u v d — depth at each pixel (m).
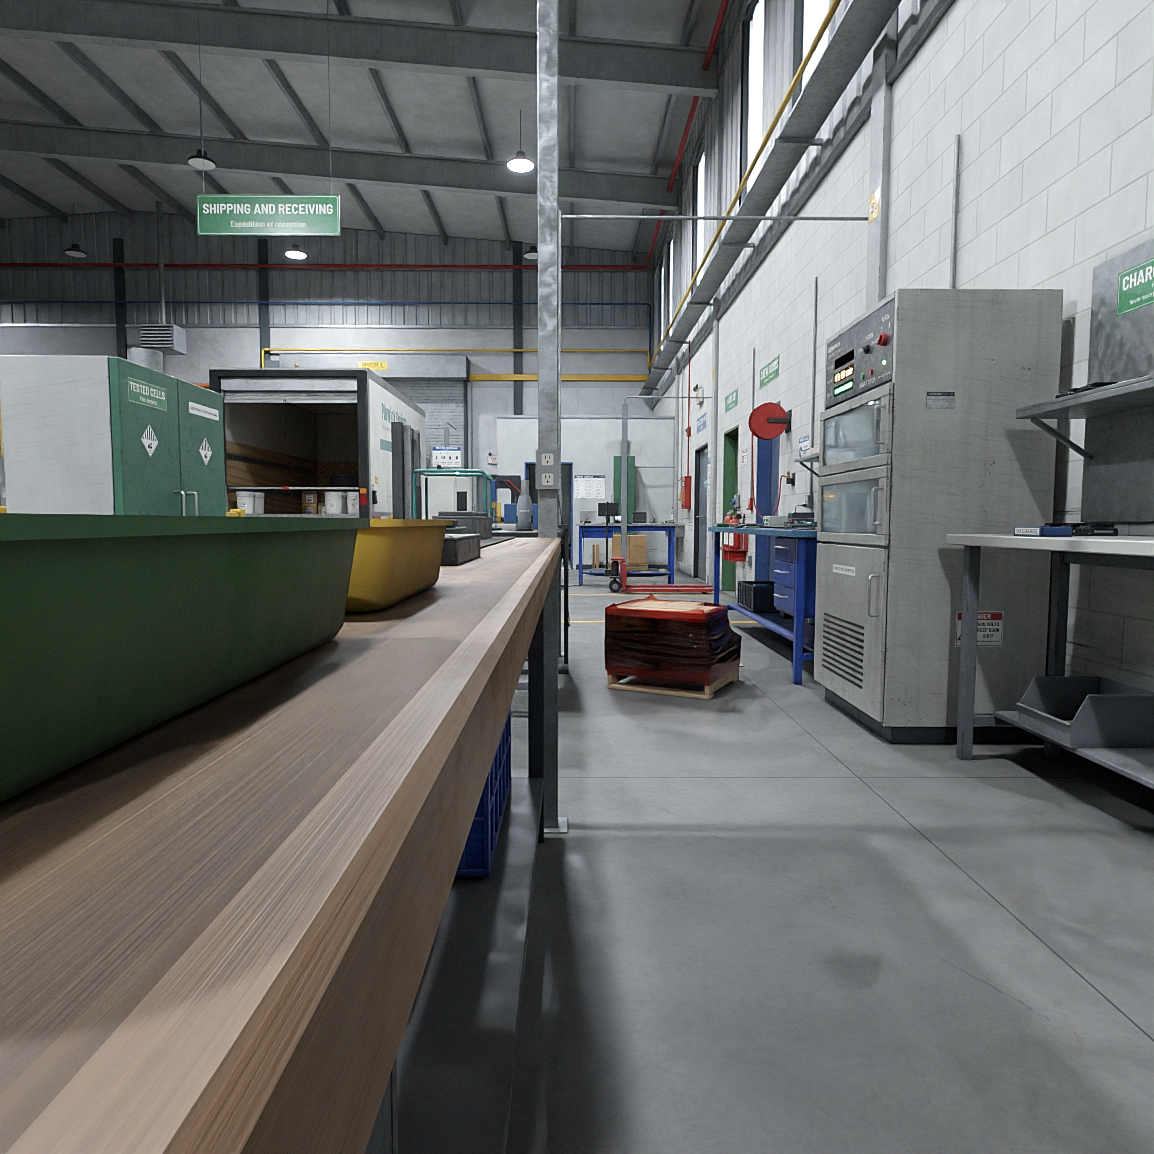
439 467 10.297
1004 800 2.647
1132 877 2.075
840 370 3.824
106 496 3.683
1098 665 3.037
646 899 1.948
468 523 1.705
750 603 6.453
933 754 3.169
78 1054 0.071
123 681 0.159
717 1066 1.352
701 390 12.075
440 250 19.276
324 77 12.475
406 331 19.389
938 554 3.236
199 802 0.135
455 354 19.438
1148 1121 1.230
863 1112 1.247
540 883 2.033
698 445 12.558
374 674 0.247
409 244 19.235
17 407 3.650
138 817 0.128
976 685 3.278
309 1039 0.082
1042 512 3.226
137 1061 0.070
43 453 3.667
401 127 13.916
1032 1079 1.322
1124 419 2.869
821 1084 1.309
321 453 17.086
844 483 4.079
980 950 1.719
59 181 17.429
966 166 4.058
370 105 13.235
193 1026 0.075
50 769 0.140
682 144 12.787
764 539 8.663
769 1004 1.526
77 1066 0.070
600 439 15.061
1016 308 3.164
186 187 17.435
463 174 14.579
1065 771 2.956
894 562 3.238
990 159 3.826
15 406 3.650
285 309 19.340
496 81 12.203
